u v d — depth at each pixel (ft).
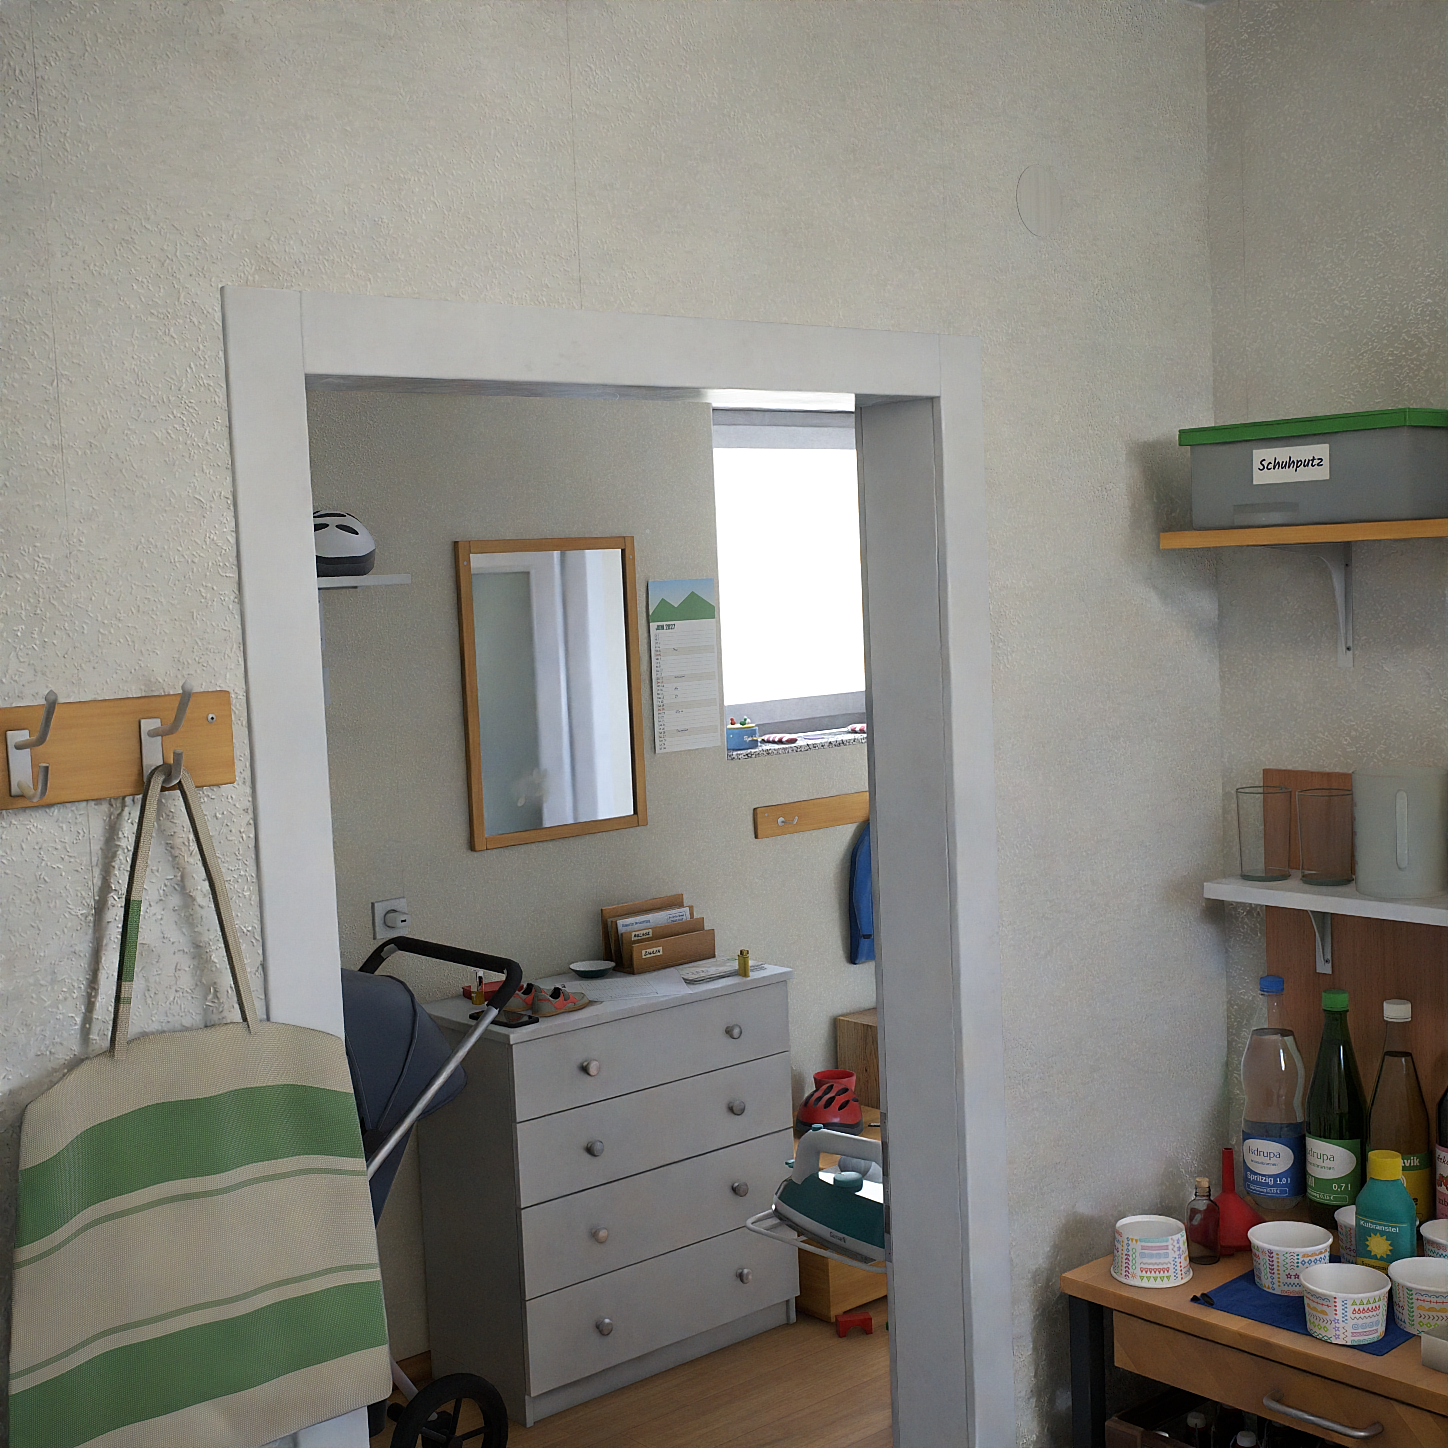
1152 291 8.182
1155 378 8.216
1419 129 7.669
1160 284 8.217
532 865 14.804
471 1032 12.244
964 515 7.416
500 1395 12.424
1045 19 7.670
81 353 5.149
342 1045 5.519
